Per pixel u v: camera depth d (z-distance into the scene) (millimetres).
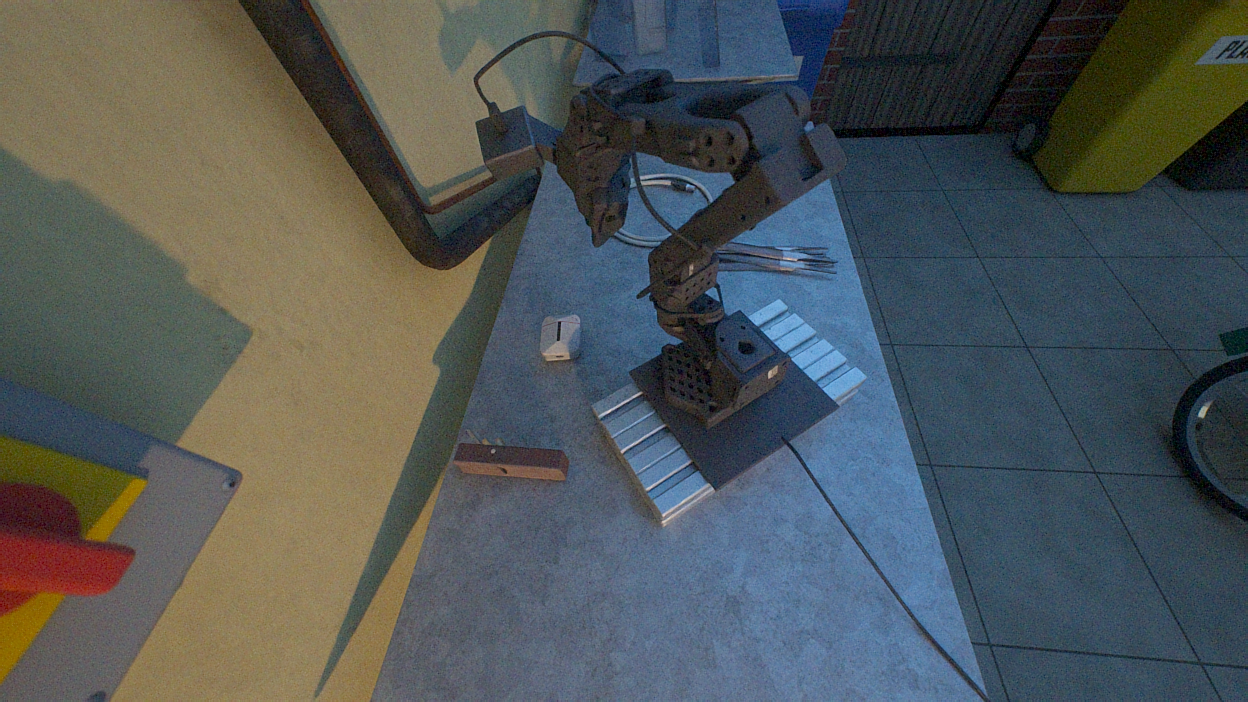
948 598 328
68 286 199
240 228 275
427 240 401
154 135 230
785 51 867
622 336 488
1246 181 2022
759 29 935
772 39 902
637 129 237
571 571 354
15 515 132
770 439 359
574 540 368
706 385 372
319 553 342
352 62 365
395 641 335
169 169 237
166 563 181
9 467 136
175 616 245
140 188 225
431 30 478
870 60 2245
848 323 478
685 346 418
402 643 334
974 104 2396
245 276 279
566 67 1034
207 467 196
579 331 474
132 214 222
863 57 2241
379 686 319
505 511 385
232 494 208
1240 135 1880
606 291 529
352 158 326
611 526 372
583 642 326
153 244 230
